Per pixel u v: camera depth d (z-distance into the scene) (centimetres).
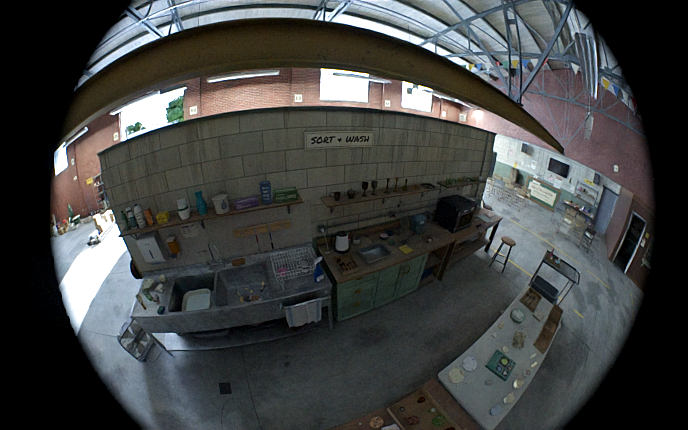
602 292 168.6
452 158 279.9
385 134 213.5
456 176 301.9
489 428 53.2
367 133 201.3
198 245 167.8
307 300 176.3
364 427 75.5
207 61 34.6
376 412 86.3
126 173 100.7
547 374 104.5
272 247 202.1
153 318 103.8
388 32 542.1
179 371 117.3
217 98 573.0
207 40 31.1
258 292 194.7
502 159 937.2
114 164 88.3
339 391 148.9
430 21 443.2
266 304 156.1
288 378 156.3
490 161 339.2
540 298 155.3
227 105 605.8
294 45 43.7
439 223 297.7
